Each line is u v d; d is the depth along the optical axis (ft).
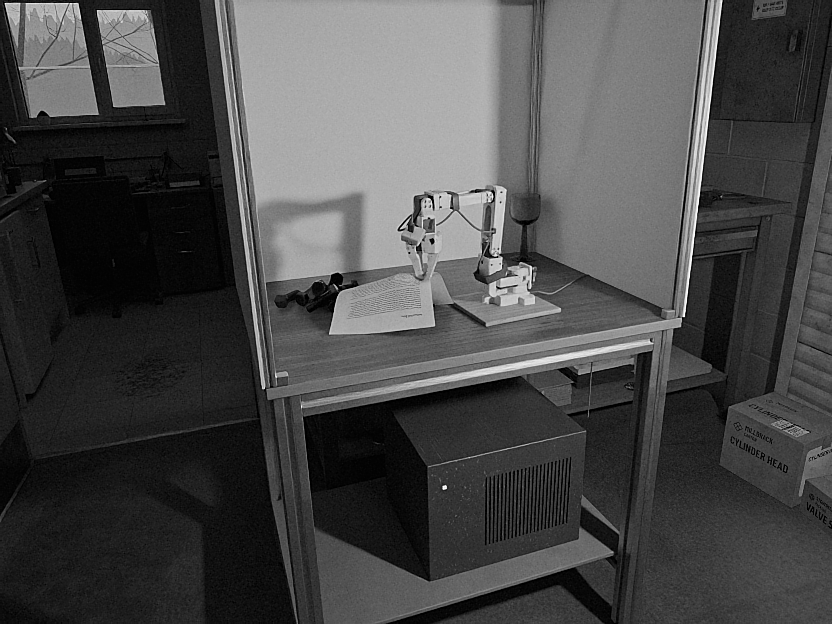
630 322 4.114
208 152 14.670
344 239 5.372
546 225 5.697
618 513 6.573
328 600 4.572
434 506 4.503
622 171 4.565
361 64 4.974
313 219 5.230
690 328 9.849
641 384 4.415
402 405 5.241
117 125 14.723
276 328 4.218
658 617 5.267
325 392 3.510
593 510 5.447
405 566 4.878
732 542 6.095
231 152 3.009
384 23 4.935
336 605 4.525
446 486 4.483
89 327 12.525
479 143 5.507
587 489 6.983
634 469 4.656
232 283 14.924
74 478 7.497
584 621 5.255
